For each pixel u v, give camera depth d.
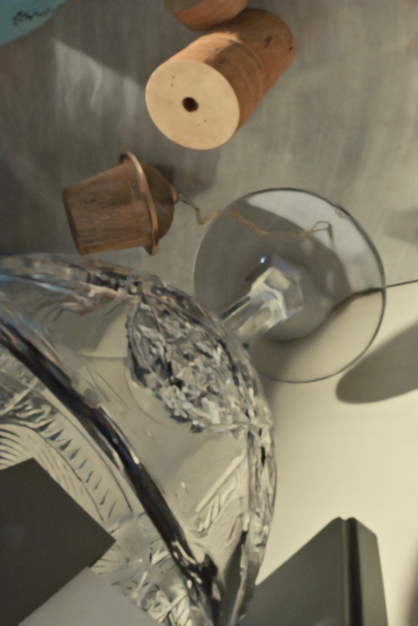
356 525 0.081
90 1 0.218
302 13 0.190
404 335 0.238
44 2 0.180
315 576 0.073
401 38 0.182
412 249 0.247
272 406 0.252
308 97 0.216
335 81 0.206
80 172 0.296
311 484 0.205
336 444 0.214
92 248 0.257
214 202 0.276
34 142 0.293
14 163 0.310
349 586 0.065
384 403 0.216
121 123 0.262
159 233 0.263
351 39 0.190
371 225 0.248
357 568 0.069
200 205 0.280
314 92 0.214
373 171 0.228
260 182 0.256
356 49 0.193
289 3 0.189
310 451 0.219
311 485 0.205
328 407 0.232
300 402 0.244
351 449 0.207
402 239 0.246
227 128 0.168
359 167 0.230
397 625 0.140
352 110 0.212
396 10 0.174
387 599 0.150
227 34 0.172
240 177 0.259
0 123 0.292
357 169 0.231
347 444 0.211
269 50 0.180
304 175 0.244
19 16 0.178
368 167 0.228
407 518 0.169
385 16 0.178
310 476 0.208
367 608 0.059
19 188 0.324
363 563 0.070
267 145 0.241
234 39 0.171
